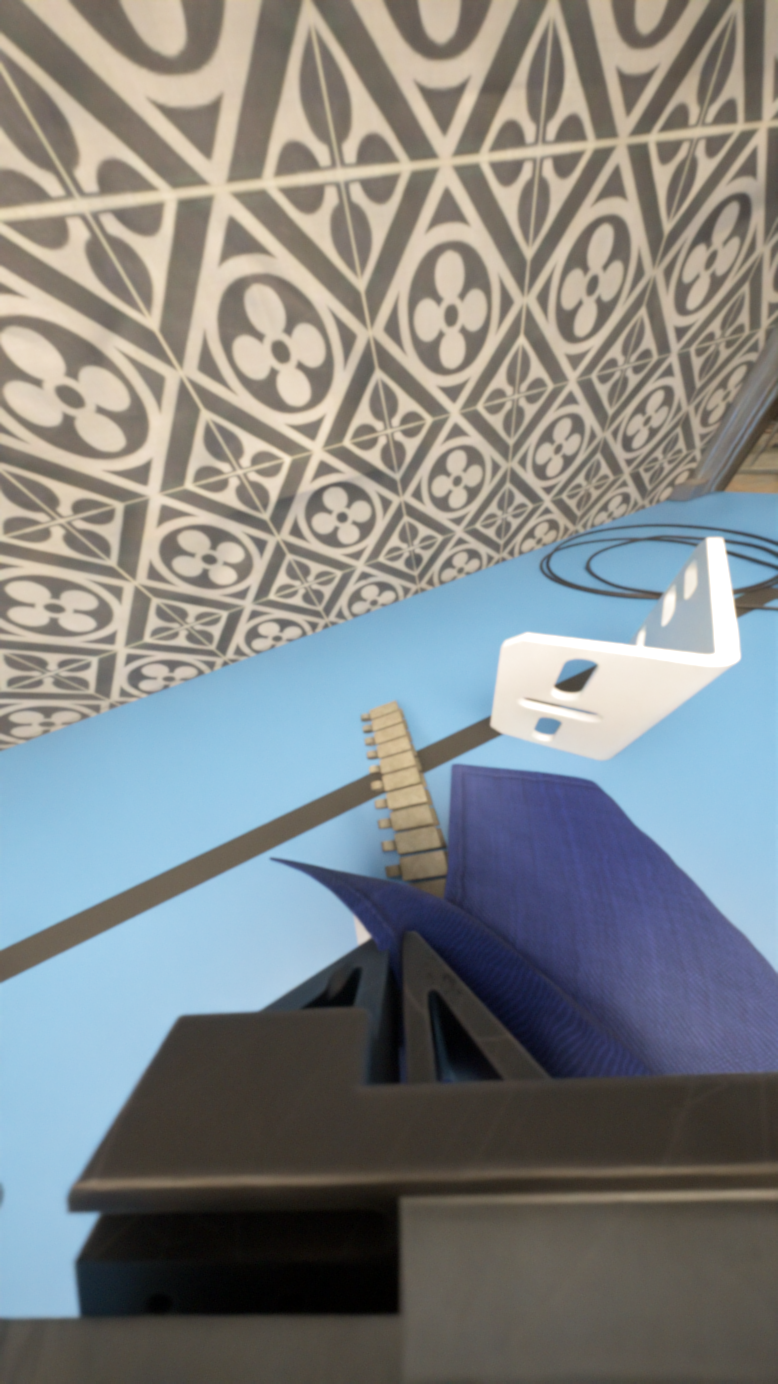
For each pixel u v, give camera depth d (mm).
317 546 290
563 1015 79
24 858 209
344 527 288
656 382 310
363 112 145
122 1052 128
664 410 339
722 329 297
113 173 132
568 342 251
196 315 167
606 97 170
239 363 186
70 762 276
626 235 216
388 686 268
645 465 388
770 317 309
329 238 167
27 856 210
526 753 194
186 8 116
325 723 249
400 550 332
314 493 256
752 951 109
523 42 148
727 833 143
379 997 56
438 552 355
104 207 136
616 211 205
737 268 262
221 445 210
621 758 179
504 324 225
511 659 136
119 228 141
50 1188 106
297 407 212
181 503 225
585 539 412
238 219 152
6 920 180
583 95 166
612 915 124
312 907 154
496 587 362
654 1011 106
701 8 161
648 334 272
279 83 132
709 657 97
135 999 140
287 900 158
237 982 138
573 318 240
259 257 162
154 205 141
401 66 140
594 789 165
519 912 129
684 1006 105
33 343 153
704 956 110
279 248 162
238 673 332
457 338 220
